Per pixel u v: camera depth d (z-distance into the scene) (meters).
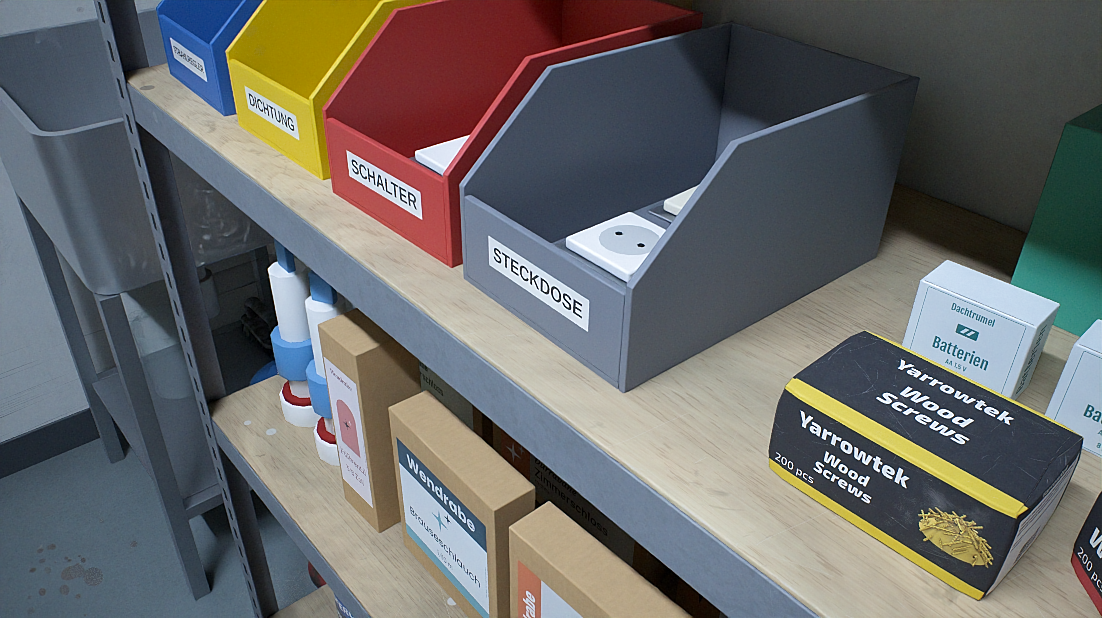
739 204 0.463
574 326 0.486
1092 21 0.556
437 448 0.795
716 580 0.400
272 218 0.681
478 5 0.682
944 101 0.651
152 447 1.333
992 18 0.603
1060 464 0.356
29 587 1.538
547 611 0.721
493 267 0.532
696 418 0.455
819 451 0.393
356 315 0.881
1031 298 0.455
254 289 1.967
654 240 0.537
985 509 0.340
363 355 0.832
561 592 0.691
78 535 1.641
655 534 0.425
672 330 0.474
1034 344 0.445
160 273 1.216
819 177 0.503
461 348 0.513
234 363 1.756
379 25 0.660
